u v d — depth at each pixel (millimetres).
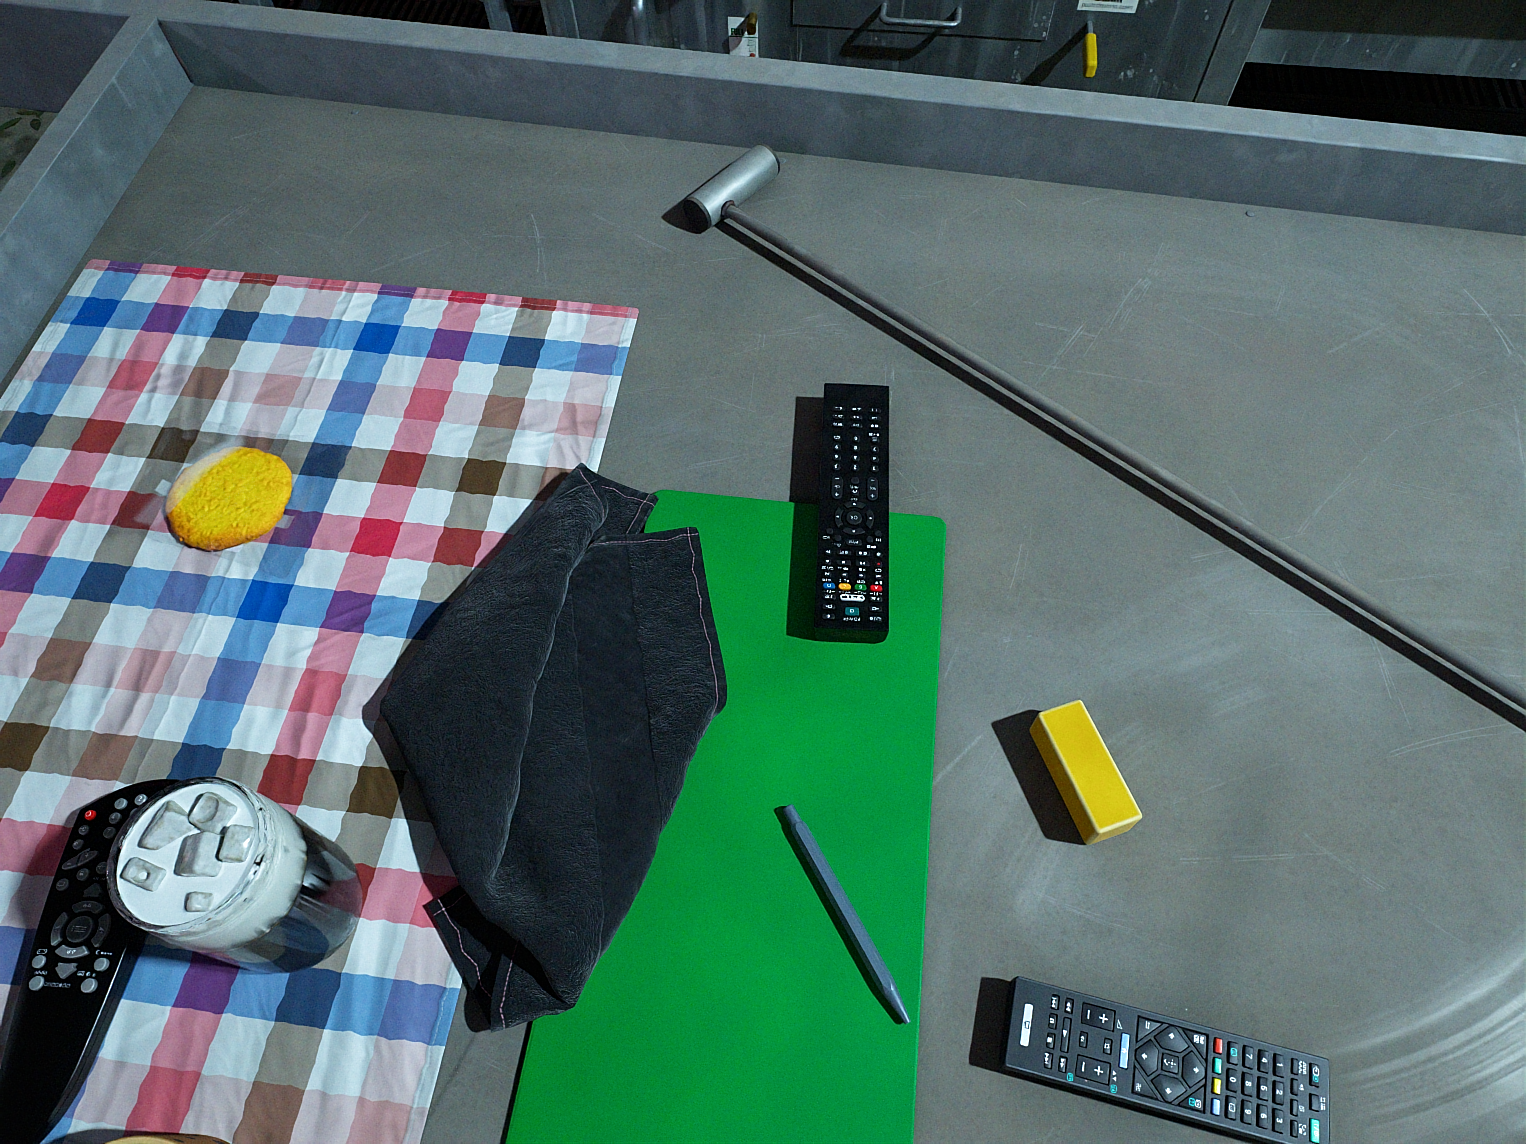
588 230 899
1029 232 889
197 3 958
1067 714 636
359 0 2297
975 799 640
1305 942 595
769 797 638
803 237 891
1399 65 1674
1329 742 655
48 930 589
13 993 591
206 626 707
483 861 593
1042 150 894
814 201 913
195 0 961
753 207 910
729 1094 557
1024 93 874
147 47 941
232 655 696
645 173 935
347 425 794
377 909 611
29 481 771
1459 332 825
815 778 644
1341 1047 568
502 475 768
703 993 582
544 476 767
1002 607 707
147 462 778
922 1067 566
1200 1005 579
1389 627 695
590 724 651
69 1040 560
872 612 679
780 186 923
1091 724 633
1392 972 586
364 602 715
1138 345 824
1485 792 638
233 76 990
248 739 666
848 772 646
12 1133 540
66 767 659
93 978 577
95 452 784
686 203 880
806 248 884
